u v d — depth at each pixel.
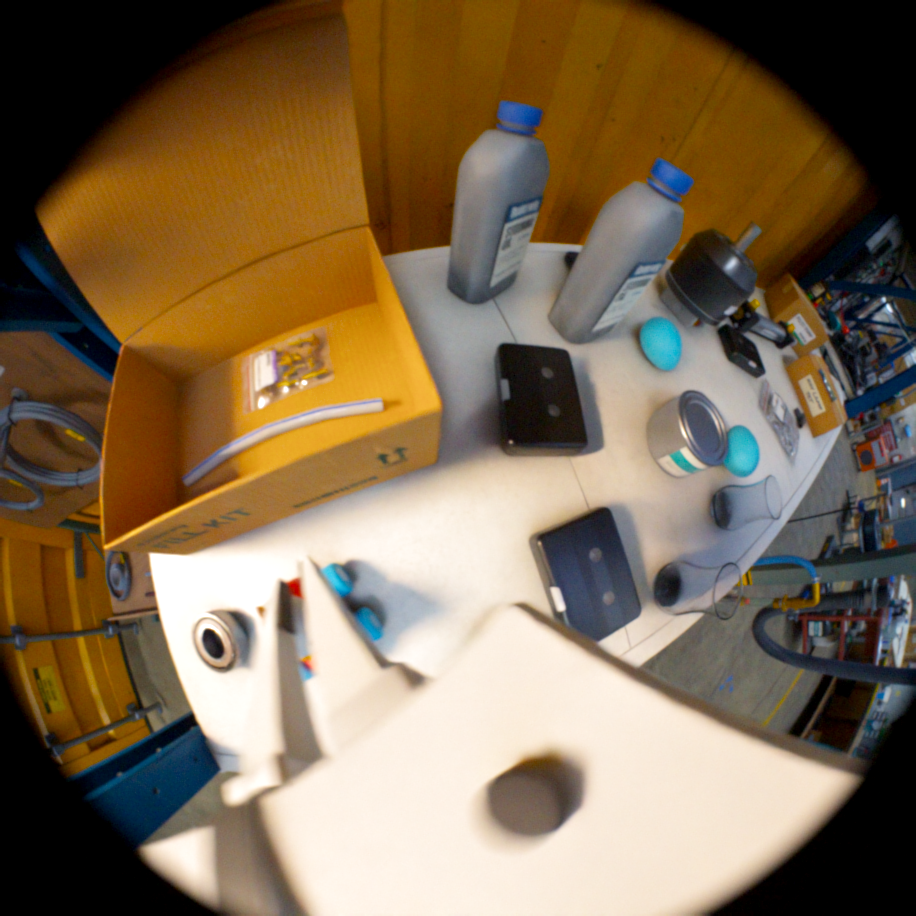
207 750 0.148
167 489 0.212
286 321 0.274
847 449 2.092
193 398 0.256
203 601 0.206
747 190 0.298
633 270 0.209
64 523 0.423
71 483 0.242
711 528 0.290
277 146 0.105
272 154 0.109
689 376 0.351
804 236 0.369
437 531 0.256
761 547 0.294
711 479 0.308
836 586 1.385
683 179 0.117
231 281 0.189
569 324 0.304
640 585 0.262
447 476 0.270
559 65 0.122
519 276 0.355
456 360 0.304
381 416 0.275
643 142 0.249
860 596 0.301
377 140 0.217
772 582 0.712
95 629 0.490
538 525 0.267
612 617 0.222
